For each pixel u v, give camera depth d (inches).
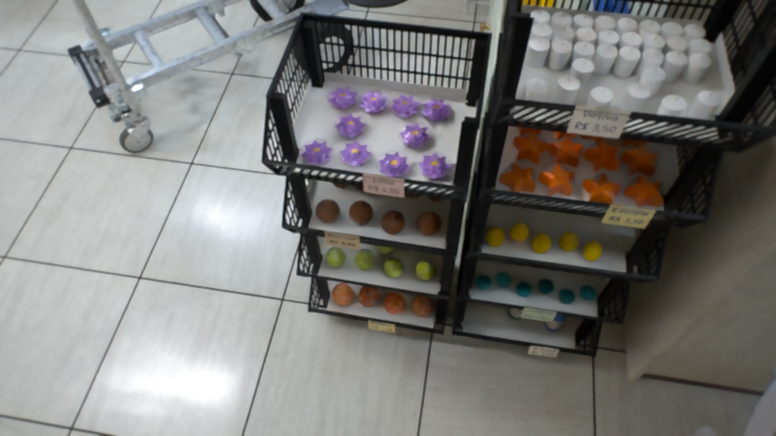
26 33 105.26
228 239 80.47
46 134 91.70
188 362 70.86
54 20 107.16
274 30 89.86
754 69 34.83
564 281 63.07
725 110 37.95
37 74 99.29
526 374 69.42
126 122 84.15
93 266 78.42
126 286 76.69
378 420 66.72
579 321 70.31
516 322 70.35
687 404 67.21
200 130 91.67
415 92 53.48
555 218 56.61
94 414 67.57
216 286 76.49
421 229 54.52
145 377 69.91
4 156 89.32
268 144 45.02
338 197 58.37
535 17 42.29
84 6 69.05
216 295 75.77
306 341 72.11
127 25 106.07
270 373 69.94
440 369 69.92
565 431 65.76
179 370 70.32
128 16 107.48
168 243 80.25
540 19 42.16
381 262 64.70
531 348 65.10
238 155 88.75
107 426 66.80
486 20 105.37
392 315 71.09
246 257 78.84
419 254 65.19
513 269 63.97
